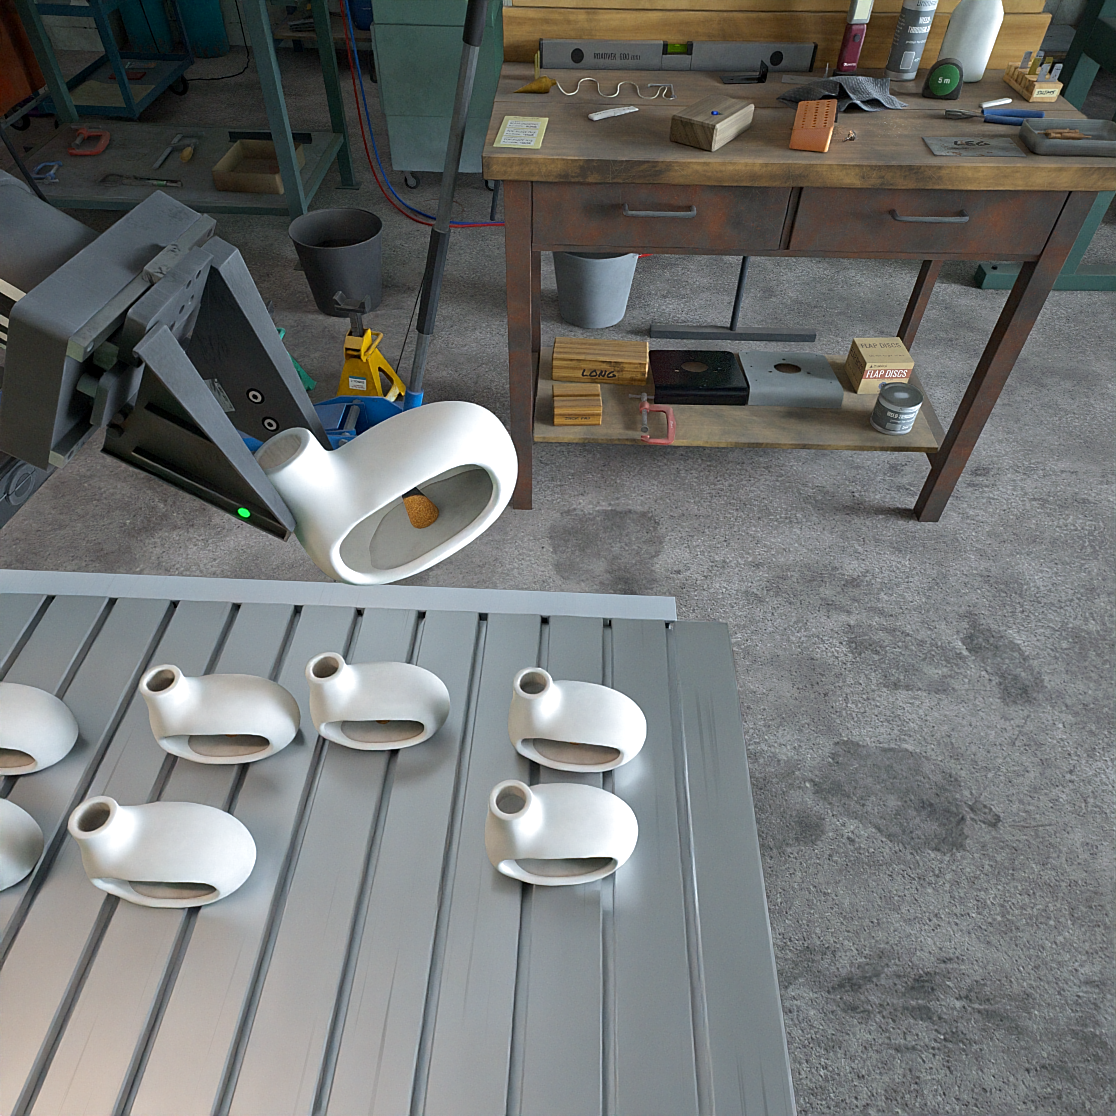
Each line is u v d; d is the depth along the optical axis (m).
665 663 0.726
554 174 1.515
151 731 0.673
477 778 0.646
